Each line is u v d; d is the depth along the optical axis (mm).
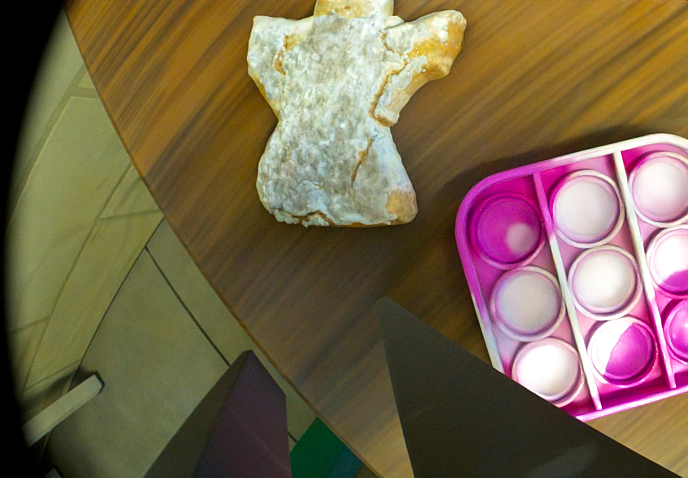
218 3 114
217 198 124
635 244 136
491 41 133
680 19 141
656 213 143
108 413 758
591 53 139
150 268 748
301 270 133
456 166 137
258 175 115
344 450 335
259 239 129
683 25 141
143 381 773
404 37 118
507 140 139
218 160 123
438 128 135
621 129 143
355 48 114
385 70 119
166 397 789
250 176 126
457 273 142
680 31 142
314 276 134
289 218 119
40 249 408
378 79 118
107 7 102
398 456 147
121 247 651
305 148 116
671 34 141
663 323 143
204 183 123
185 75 115
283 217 121
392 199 124
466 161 137
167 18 110
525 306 144
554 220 135
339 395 141
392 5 123
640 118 144
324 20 111
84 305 625
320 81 114
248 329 132
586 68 139
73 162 391
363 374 141
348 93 116
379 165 121
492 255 136
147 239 732
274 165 115
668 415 160
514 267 134
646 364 146
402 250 138
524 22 134
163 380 784
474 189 127
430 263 140
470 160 138
